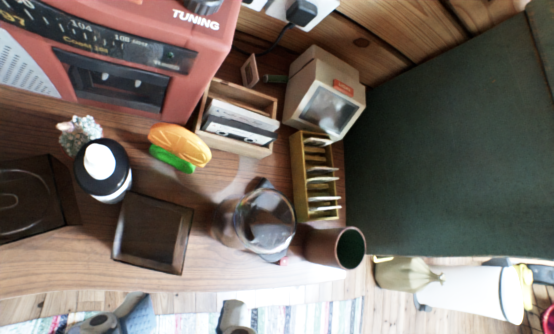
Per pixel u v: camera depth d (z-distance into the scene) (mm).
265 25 422
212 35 193
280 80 458
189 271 328
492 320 2732
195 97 276
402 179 493
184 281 322
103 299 781
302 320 1220
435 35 404
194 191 354
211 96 361
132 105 286
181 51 196
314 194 439
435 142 436
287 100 460
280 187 432
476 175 360
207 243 350
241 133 349
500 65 333
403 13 366
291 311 1198
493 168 336
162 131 249
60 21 152
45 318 679
